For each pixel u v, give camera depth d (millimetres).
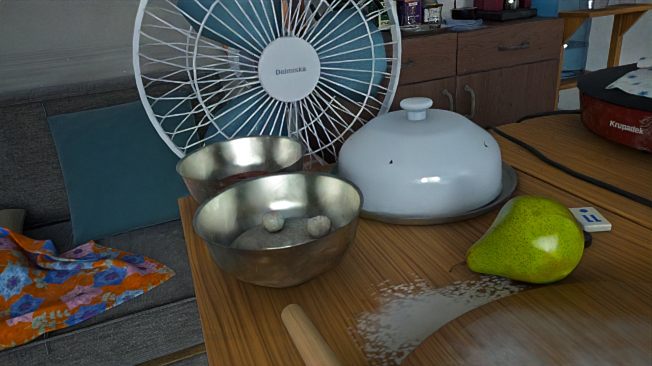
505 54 1694
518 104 1798
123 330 1000
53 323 973
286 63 637
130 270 1114
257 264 375
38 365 952
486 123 1773
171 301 1037
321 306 401
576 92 2439
